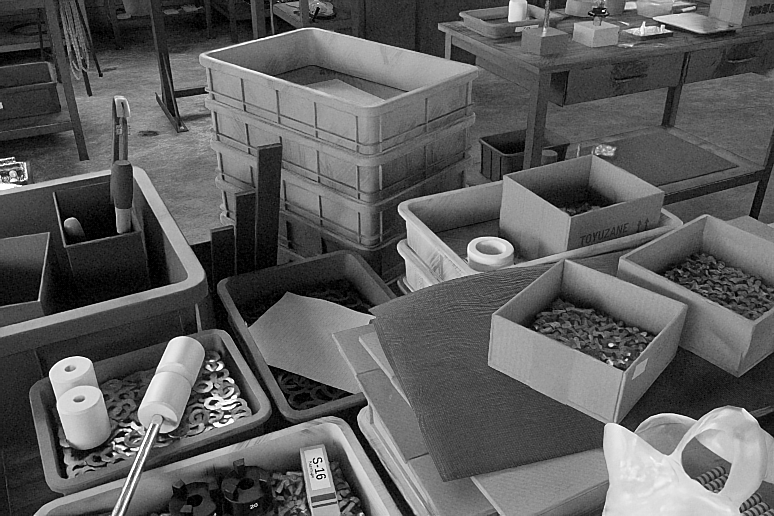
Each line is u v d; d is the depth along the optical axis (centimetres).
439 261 125.9
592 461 81.0
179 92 418.7
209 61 171.1
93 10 578.8
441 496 77.9
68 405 104.3
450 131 164.3
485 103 442.0
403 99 148.3
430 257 129.1
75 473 103.2
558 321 99.5
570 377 86.1
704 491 67.1
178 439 109.6
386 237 162.3
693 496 67.8
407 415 88.4
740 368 91.6
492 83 474.9
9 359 119.2
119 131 143.4
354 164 150.8
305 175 165.1
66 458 105.9
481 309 105.0
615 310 99.2
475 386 90.9
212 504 98.2
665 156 307.7
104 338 125.6
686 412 87.2
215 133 182.2
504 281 110.9
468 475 79.0
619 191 136.5
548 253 126.4
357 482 104.6
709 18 265.8
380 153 150.0
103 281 141.5
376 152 149.8
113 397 116.6
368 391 92.1
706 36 252.9
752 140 392.0
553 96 237.5
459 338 99.3
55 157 373.3
